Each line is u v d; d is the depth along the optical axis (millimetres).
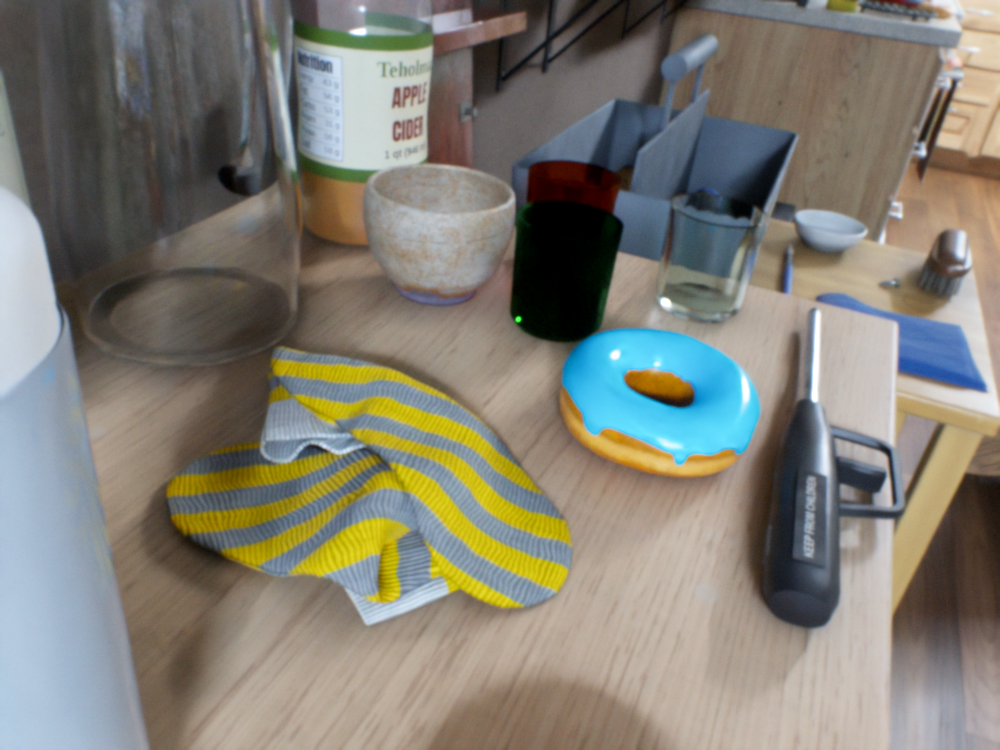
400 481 303
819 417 393
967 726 1338
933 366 647
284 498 325
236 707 249
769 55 1956
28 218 130
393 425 340
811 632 298
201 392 389
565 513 341
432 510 298
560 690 266
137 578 288
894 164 1956
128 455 344
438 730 249
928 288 789
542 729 253
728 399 368
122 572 290
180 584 288
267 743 240
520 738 249
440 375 423
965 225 3608
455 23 791
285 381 365
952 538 1747
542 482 357
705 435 349
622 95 1756
